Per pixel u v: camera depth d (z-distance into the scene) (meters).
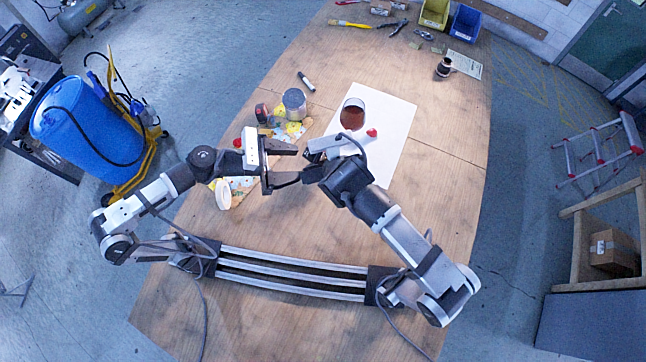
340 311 0.741
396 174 0.908
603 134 2.017
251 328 0.721
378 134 0.970
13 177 1.919
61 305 1.437
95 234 0.371
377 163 0.925
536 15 2.050
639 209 0.914
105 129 1.349
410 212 0.855
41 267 1.547
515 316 1.421
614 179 1.799
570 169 1.624
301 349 0.697
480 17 1.136
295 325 0.726
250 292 0.764
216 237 0.831
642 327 0.641
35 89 1.222
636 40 1.509
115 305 1.477
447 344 1.392
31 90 1.167
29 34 1.875
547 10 1.925
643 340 0.610
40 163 1.416
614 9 1.423
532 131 2.001
